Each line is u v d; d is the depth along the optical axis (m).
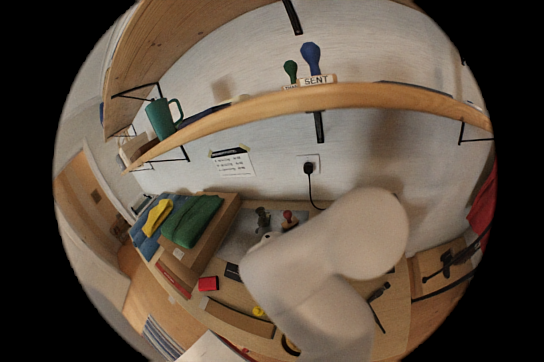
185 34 0.182
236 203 0.616
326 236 0.079
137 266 1.096
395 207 0.066
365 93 0.074
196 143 0.554
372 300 0.174
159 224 0.614
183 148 0.597
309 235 0.084
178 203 0.787
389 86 0.062
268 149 0.475
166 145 0.175
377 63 0.201
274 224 0.457
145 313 0.465
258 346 0.143
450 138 0.181
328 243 0.077
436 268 0.338
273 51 0.268
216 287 0.301
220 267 0.380
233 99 0.272
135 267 1.070
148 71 0.247
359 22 0.137
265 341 0.157
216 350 0.129
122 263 1.070
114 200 0.985
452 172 0.229
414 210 0.420
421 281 0.368
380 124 0.303
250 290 0.078
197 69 0.335
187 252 0.376
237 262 0.355
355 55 0.213
